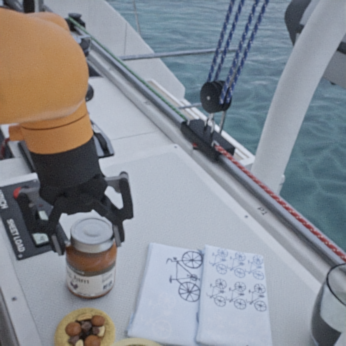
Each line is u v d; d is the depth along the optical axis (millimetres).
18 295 560
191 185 823
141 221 716
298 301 621
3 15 248
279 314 596
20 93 258
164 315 553
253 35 810
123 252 651
